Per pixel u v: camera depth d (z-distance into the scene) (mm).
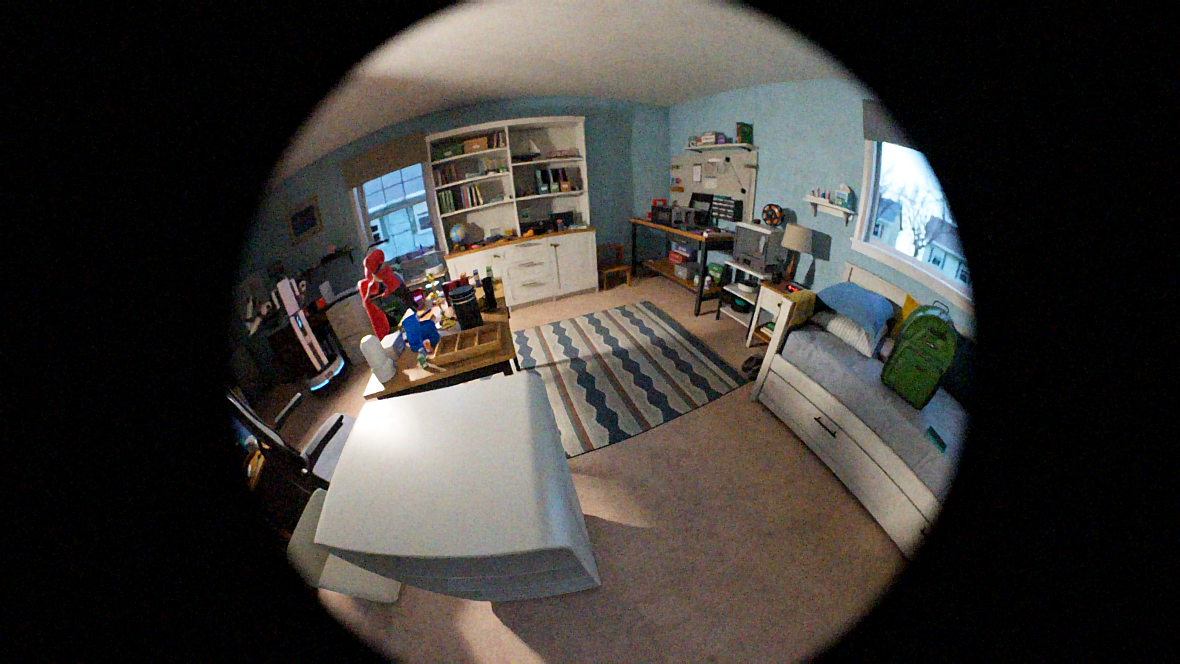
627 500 1114
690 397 1638
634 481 1196
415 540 252
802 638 399
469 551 254
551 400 1687
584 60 1236
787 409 1299
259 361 1671
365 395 685
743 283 2157
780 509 943
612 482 1199
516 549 264
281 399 1609
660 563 848
